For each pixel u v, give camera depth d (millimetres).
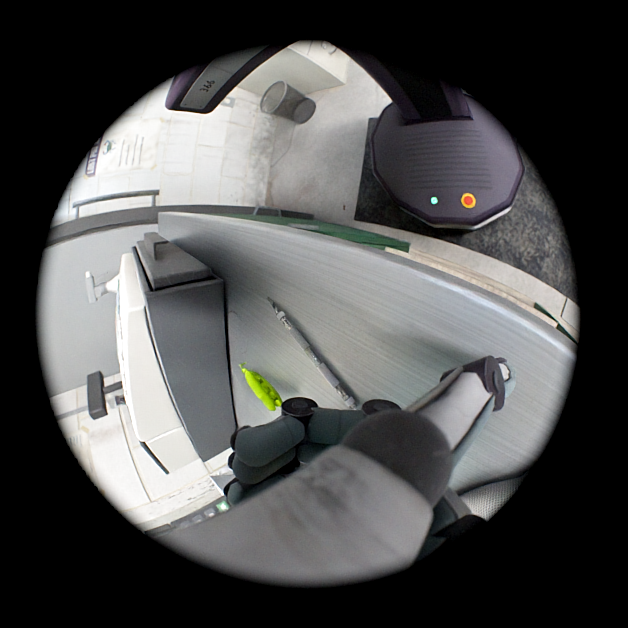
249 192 1378
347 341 147
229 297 259
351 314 139
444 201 543
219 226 239
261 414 287
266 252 185
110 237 455
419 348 111
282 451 60
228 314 273
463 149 426
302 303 169
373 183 920
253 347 246
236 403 353
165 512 285
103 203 688
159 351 211
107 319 538
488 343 82
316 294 157
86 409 409
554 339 54
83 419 388
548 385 56
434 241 813
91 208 639
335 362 160
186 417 277
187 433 302
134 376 199
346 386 158
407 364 119
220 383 308
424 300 103
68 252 344
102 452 336
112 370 597
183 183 1008
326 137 1002
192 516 146
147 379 215
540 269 489
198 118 825
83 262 405
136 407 211
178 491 355
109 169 612
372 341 133
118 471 317
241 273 224
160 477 368
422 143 512
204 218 269
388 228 948
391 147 593
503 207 411
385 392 134
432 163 520
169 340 218
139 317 186
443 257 804
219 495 430
